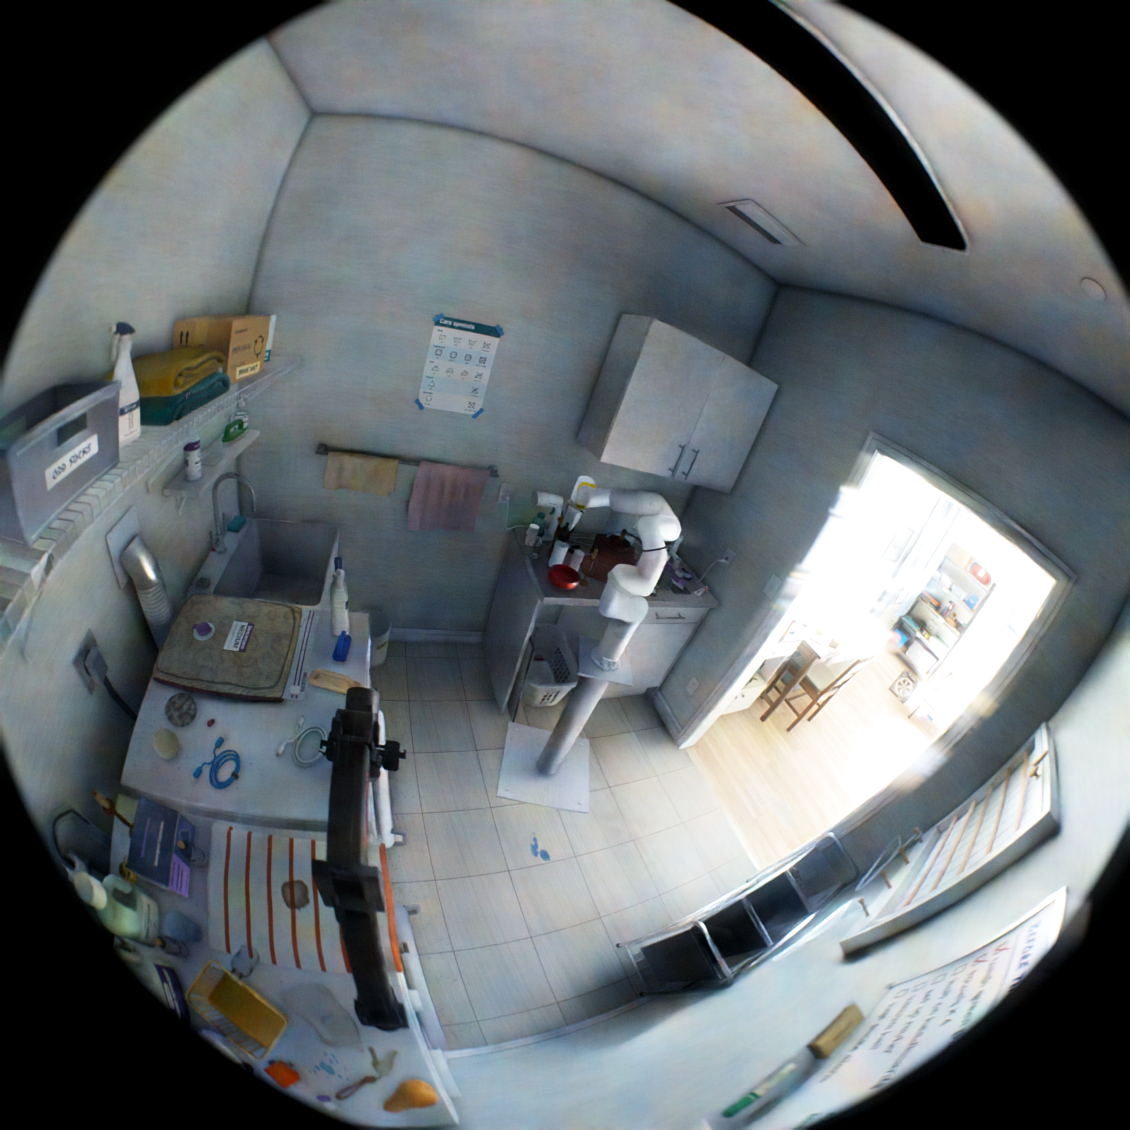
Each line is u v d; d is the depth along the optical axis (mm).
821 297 1565
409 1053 247
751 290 1785
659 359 1574
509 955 1046
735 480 2123
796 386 1771
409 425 1665
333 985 315
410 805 1505
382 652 2067
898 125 264
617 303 1651
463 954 994
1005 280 472
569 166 1179
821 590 3066
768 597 1898
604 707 2460
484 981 912
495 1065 466
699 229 1509
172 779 459
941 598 4389
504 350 1625
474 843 1461
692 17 216
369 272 1210
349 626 1088
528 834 1587
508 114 805
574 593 1793
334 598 972
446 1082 232
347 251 1116
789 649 2421
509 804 1696
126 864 220
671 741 2367
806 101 368
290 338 1224
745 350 2004
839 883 1104
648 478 2300
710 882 1548
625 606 1362
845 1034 166
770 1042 273
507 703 2218
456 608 2353
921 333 1108
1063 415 579
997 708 805
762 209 1042
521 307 1533
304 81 372
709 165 884
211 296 742
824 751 2624
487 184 1143
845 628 2927
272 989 239
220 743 598
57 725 227
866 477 1441
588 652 1548
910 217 533
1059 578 639
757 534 1996
